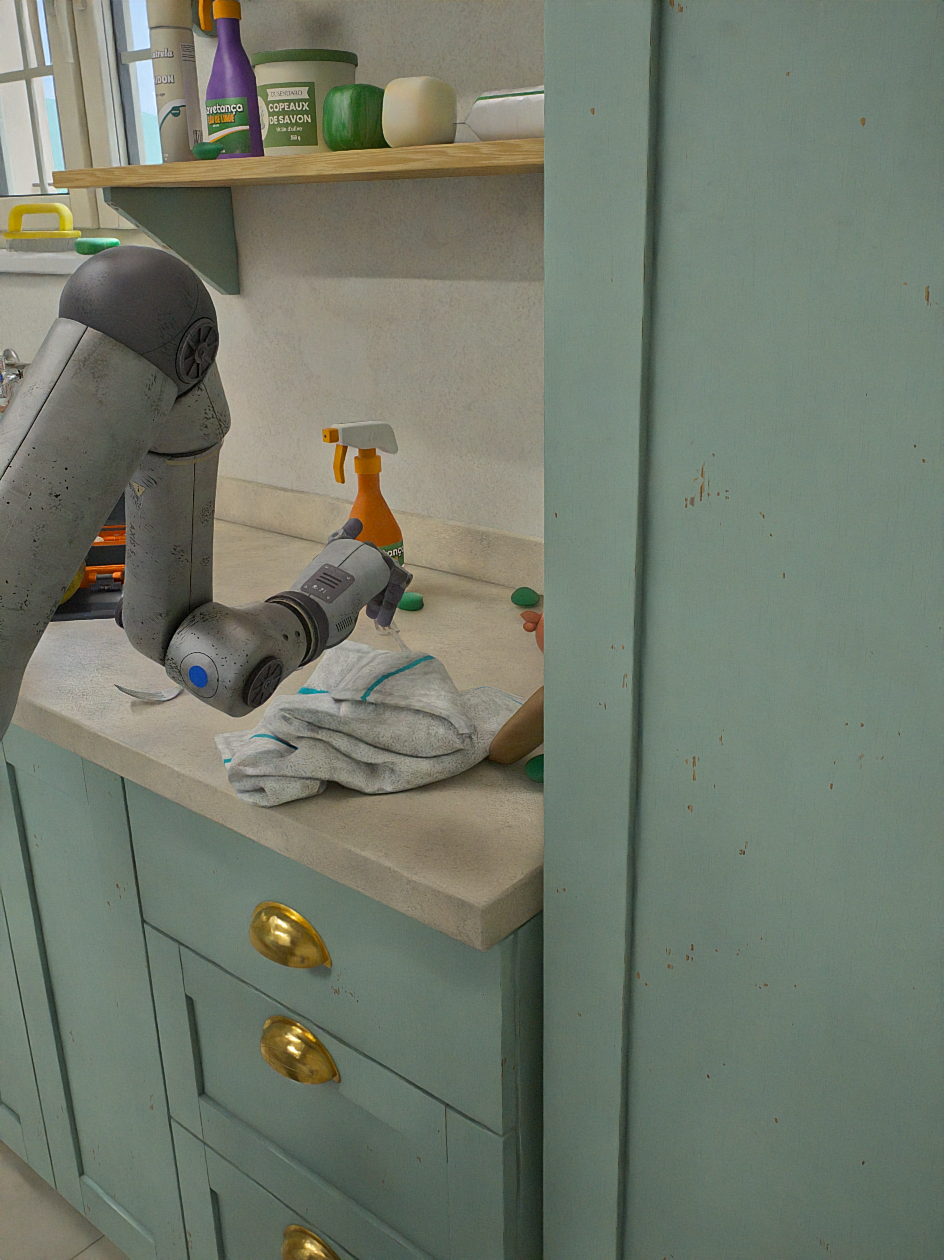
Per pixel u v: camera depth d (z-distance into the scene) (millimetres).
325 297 1595
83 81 2066
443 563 1561
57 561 689
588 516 712
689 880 749
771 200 592
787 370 611
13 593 673
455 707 1001
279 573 1578
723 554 667
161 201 1572
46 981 1411
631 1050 827
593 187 647
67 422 678
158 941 1188
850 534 614
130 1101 1361
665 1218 852
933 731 614
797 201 583
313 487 1720
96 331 684
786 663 660
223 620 900
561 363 693
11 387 2087
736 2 576
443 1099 943
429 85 1178
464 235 1412
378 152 1152
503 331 1414
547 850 815
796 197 583
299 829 934
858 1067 704
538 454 1432
